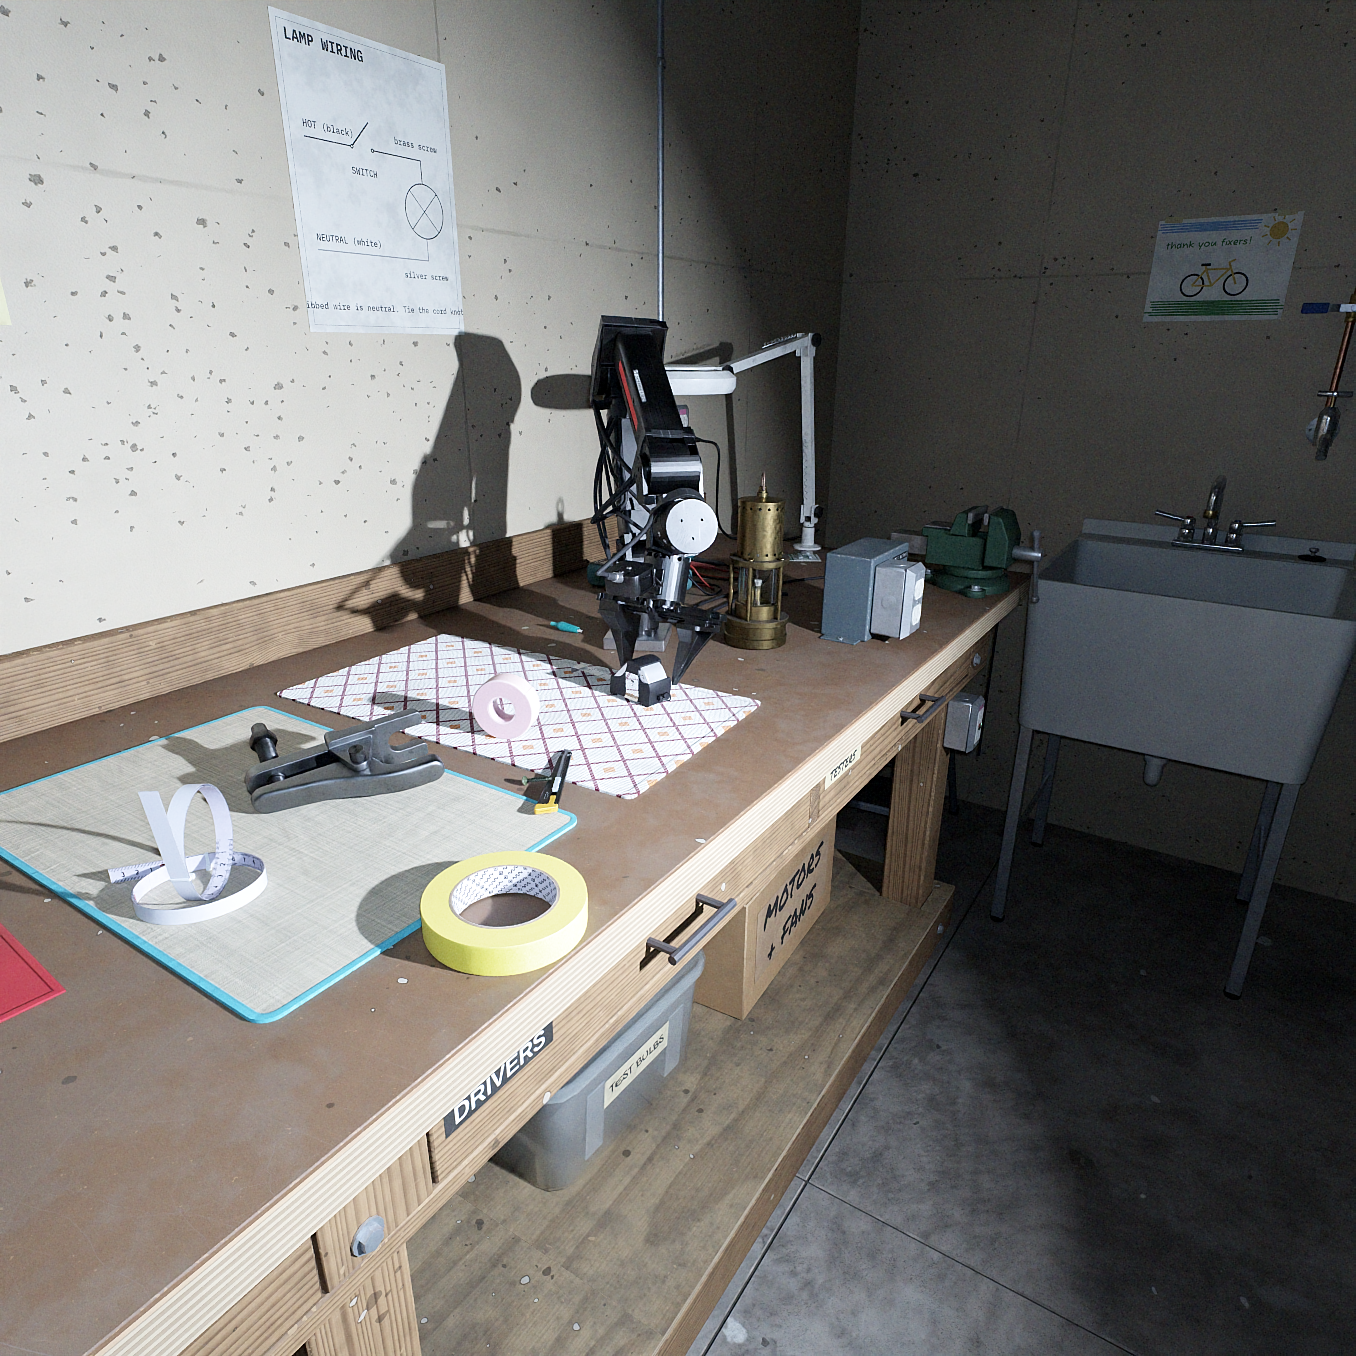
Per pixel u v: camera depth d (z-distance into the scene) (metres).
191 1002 0.587
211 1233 0.435
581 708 1.061
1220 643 1.705
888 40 2.254
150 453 1.052
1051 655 1.889
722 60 1.826
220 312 1.087
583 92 1.519
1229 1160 1.539
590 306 1.643
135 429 1.033
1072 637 1.852
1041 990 1.944
